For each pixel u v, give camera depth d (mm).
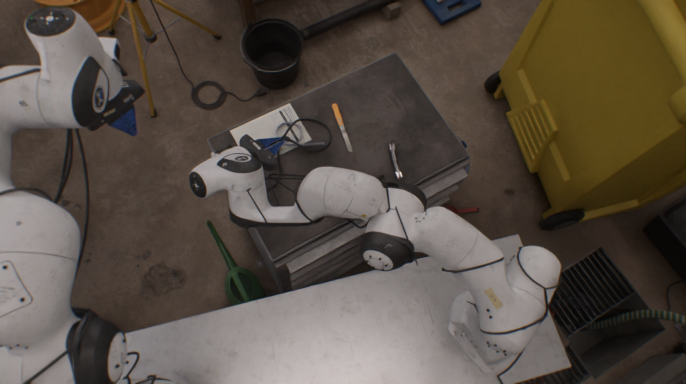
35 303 639
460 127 2615
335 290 1429
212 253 2295
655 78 1556
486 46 2814
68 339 679
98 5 2602
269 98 2608
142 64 2341
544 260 1101
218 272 2265
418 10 2877
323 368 1352
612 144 1812
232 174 1188
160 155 2454
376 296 1430
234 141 1542
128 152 2450
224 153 1295
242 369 1338
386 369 1361
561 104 2066
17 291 631
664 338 2283
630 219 2485
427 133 1594
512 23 2884
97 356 688
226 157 1228
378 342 1385
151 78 2607
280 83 2564
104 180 2390
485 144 2588
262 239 1436
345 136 1563
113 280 2225
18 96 737
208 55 2680
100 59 822
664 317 2073
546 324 1432
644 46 1572
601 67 1783
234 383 1325
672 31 1320
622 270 2387
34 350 671
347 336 1386
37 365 672
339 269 1964
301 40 2475
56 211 693
